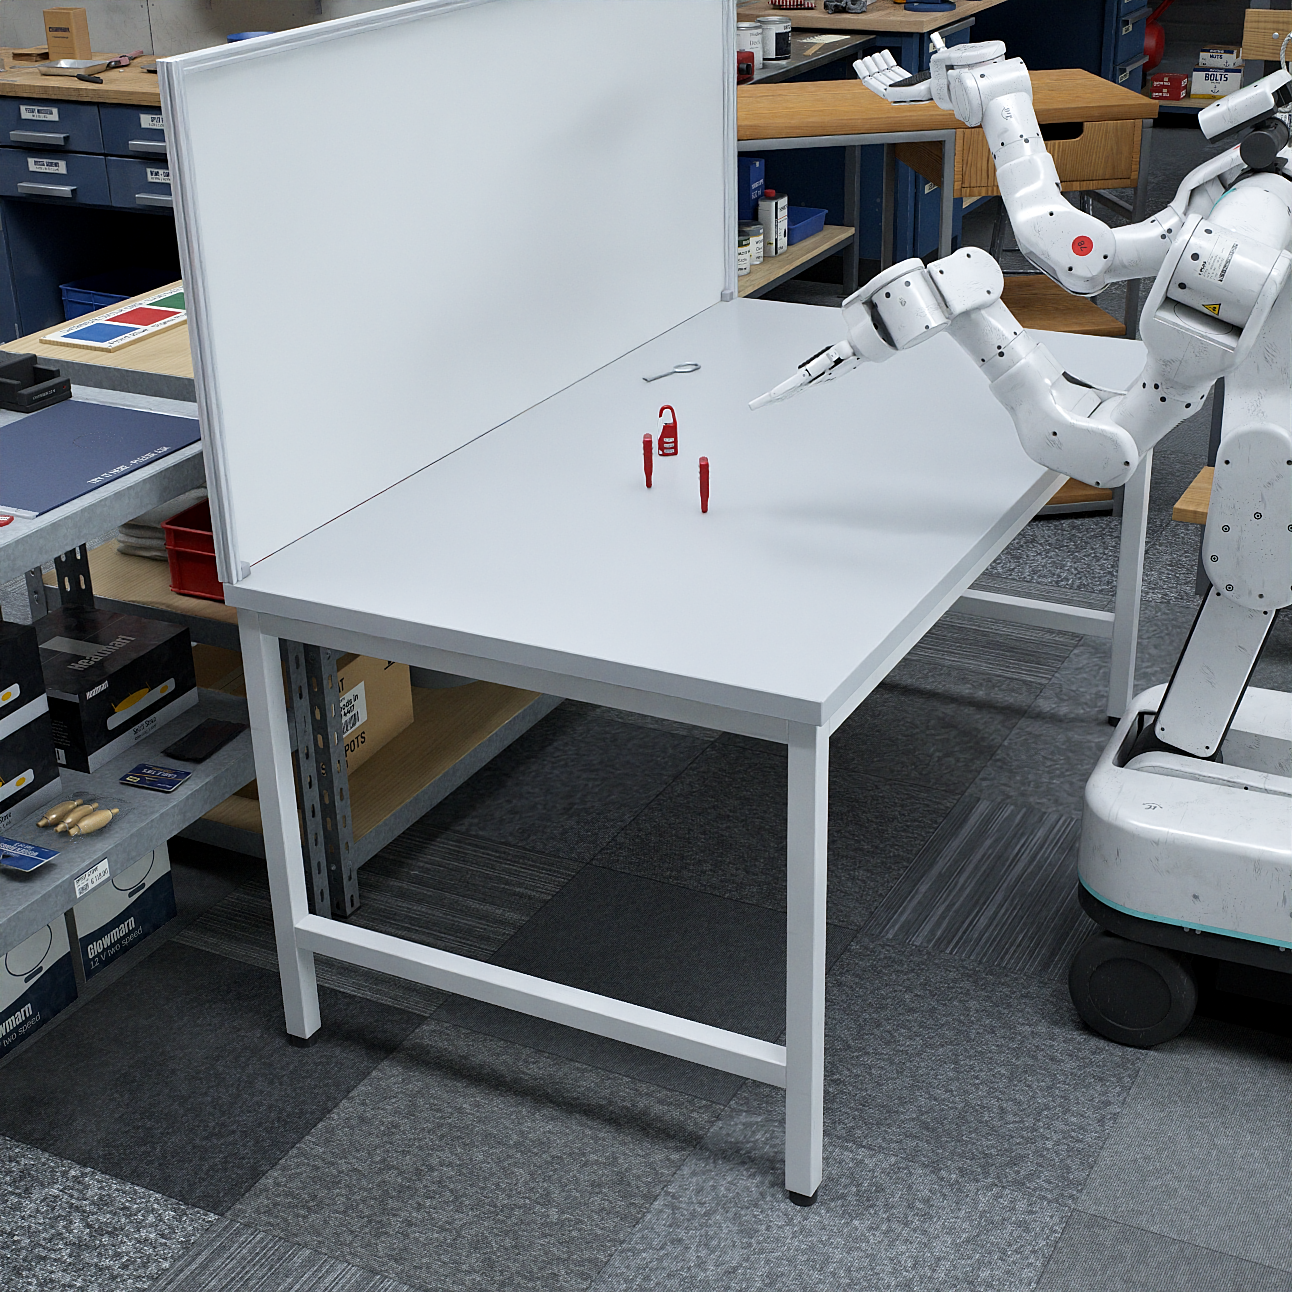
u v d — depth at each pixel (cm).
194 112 247.6
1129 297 465.1
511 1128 280.8
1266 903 274.0
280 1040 301.1
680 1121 281.3
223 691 337.5
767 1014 304.1
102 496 262.0
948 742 383.0
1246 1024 298.5
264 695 274.4
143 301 340.7
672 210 367.4
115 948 321.2
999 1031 298.6
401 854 350.1
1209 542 273.1
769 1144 276.3
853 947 320.0
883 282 257.6
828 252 651.9
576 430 322.6
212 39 600.7
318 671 313.0
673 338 369.3
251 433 268.7
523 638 249.6
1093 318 474.3
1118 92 459.4
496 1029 302.3
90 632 308.9
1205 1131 276.3
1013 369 261.2
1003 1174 269.3
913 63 647.5
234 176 256.5
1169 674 407.5
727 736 387.6
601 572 268.4
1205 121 257.0
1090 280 288.1
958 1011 303.5
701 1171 271.5
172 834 286.7
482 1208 265.8
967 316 261.4
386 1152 276.8
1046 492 306.1
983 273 260.3
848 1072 290.5
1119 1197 264.5
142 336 321.2
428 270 299.7
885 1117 280.9
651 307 366.6
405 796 344.1
